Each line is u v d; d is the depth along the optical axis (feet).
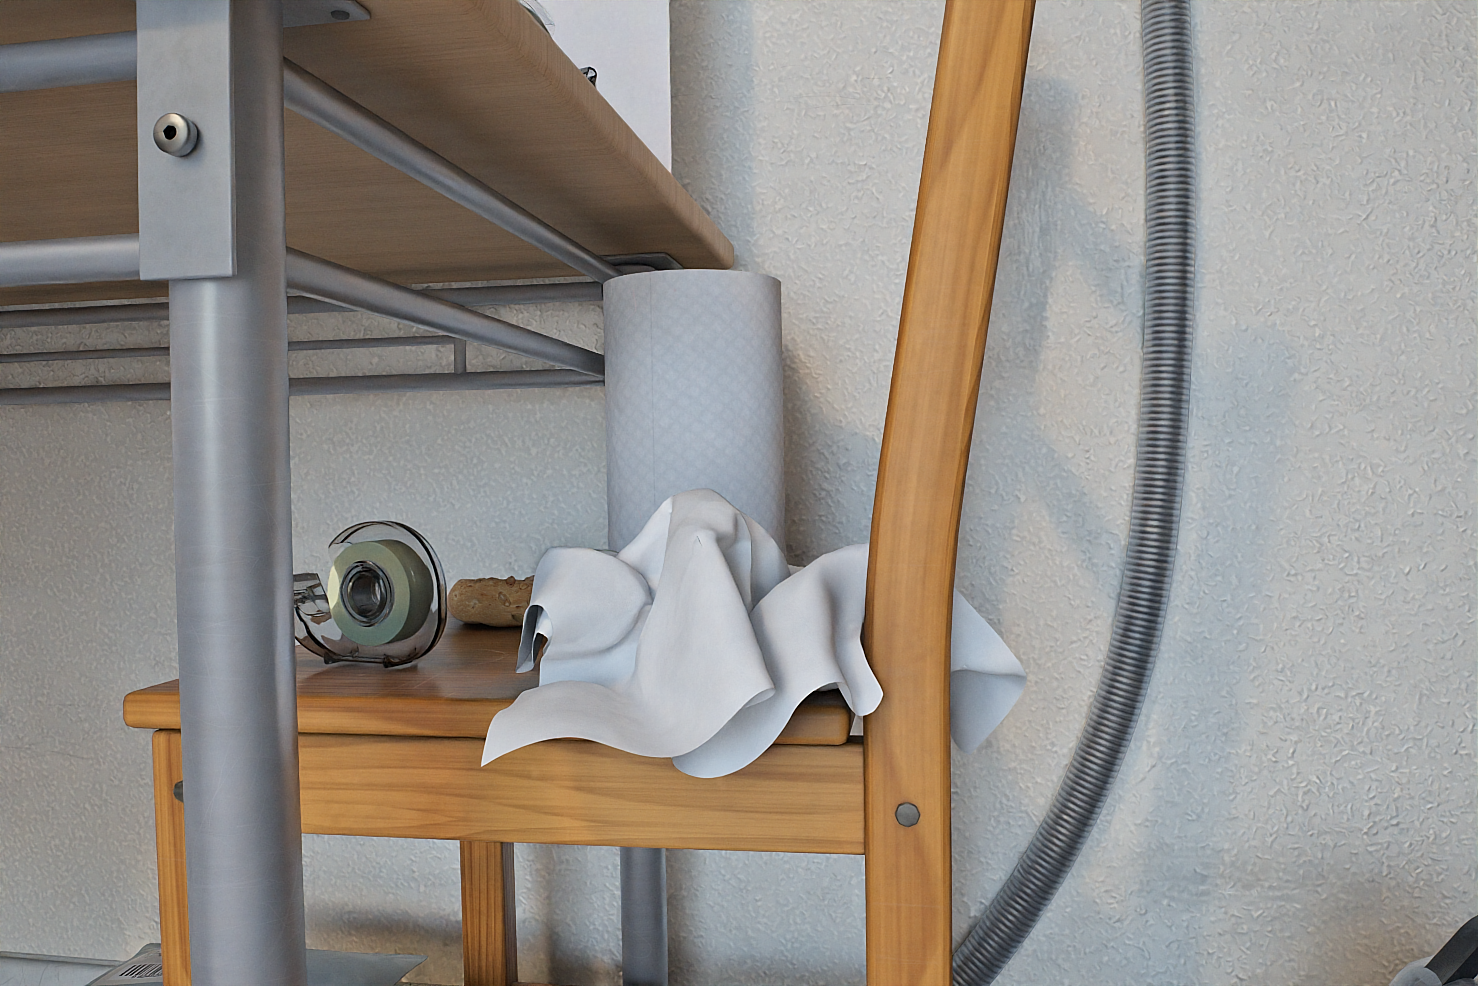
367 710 1.740
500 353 3.439
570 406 3.409
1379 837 3.084
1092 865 3.206
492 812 1.743
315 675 1.946
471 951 3.001
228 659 1.245
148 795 3.665
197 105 1.210
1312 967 3.120
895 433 1.617
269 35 1.269
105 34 1.299
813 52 3.269
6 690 3.739
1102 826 3.199
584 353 2.576
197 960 1.263
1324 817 3.105
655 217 2.556
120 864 3.689
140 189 1.223
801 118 3.279
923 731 1.622
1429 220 3.023
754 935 3.364
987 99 1.585
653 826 1.704
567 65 1.733
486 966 2.996
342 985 2.687
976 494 3.230
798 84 3.278
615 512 2.586
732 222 3.318
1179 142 3.000
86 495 3.672
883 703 1.629
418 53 1.527
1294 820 3.118
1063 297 3.179
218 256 1.210
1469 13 2.992
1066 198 3.170
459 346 3.168
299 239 2.712
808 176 3.281
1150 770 3.175
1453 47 3.001
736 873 3.367
